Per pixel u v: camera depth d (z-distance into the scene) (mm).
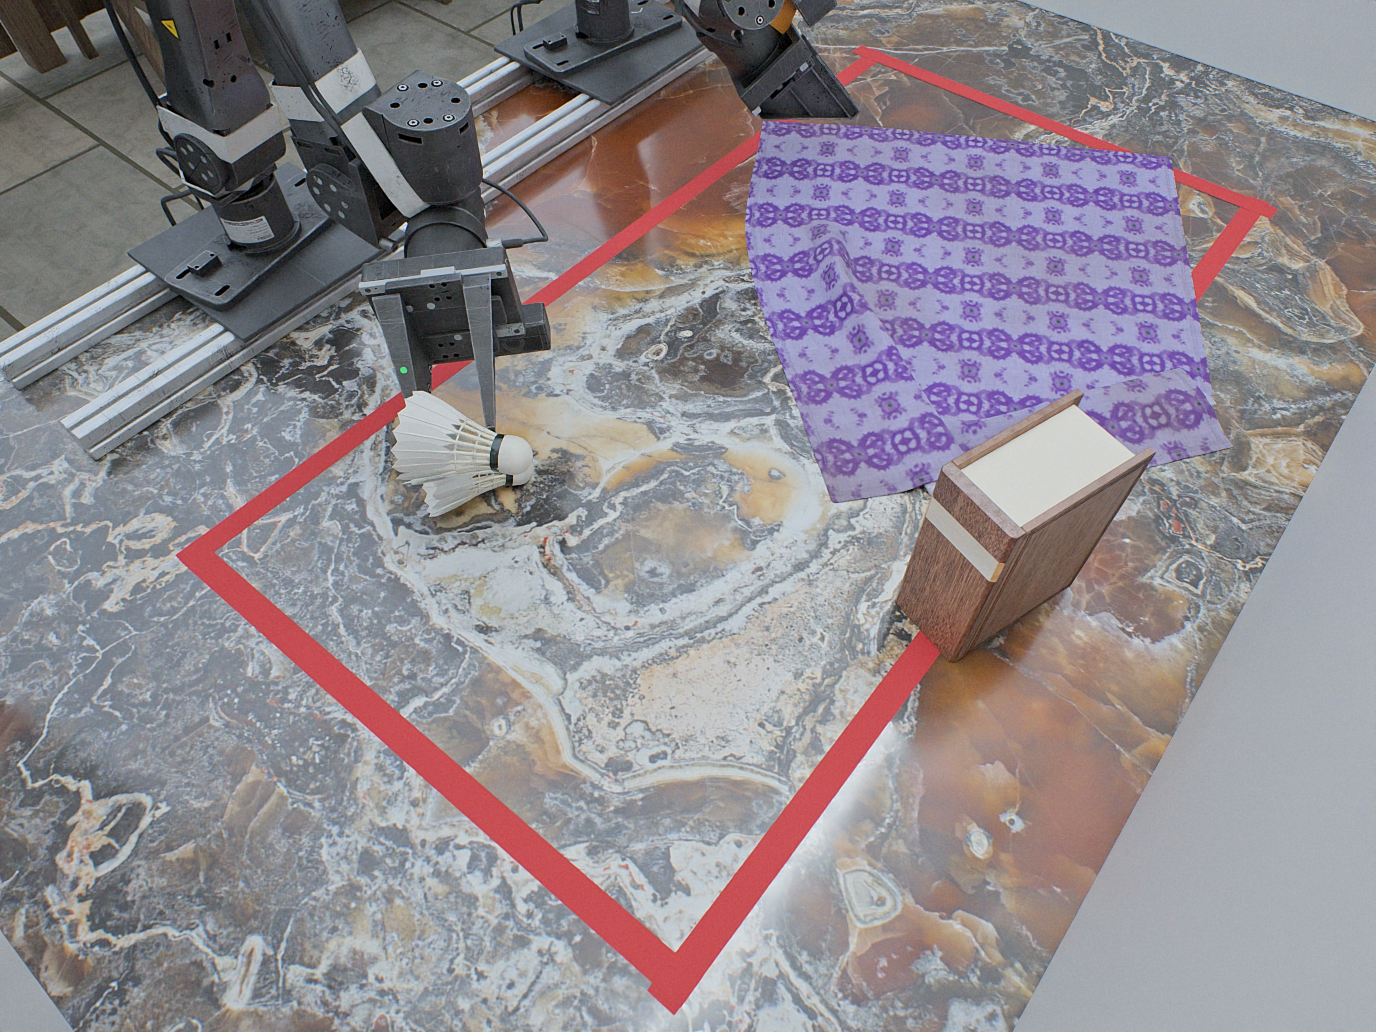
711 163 1009
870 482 752
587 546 720
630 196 976
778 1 757
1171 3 1100
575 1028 528
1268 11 1043
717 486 753
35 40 2401
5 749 627
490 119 1061
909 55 1135
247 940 557
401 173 639
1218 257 913
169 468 767
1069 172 993
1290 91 1080
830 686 650
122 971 547
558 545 720
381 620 683
